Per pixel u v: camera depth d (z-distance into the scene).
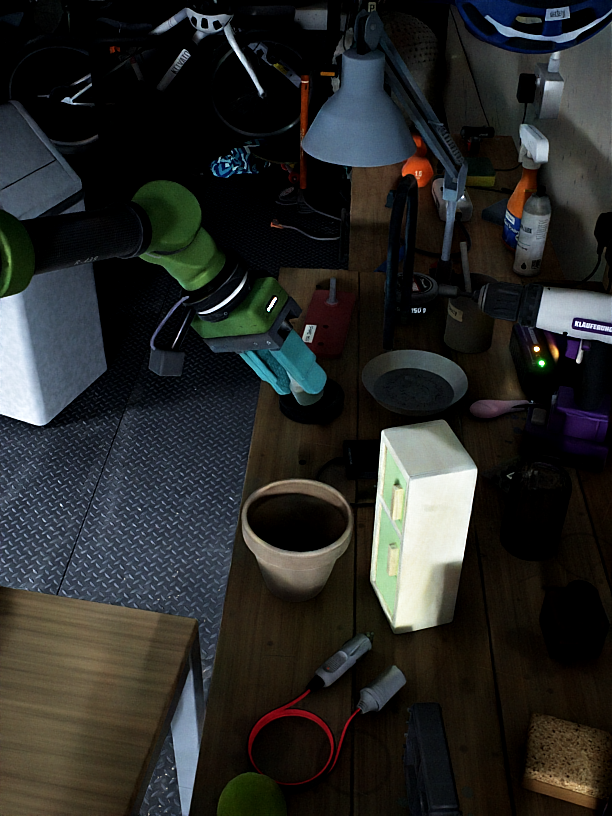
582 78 1.806
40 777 0.820
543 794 0.768
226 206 3.893
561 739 0.778
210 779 0.774
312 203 3.934
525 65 2.405
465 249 1.305
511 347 1.314
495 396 1.240
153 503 2.364
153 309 3.174
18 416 2.613
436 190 1.854
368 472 1.087
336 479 1.094
